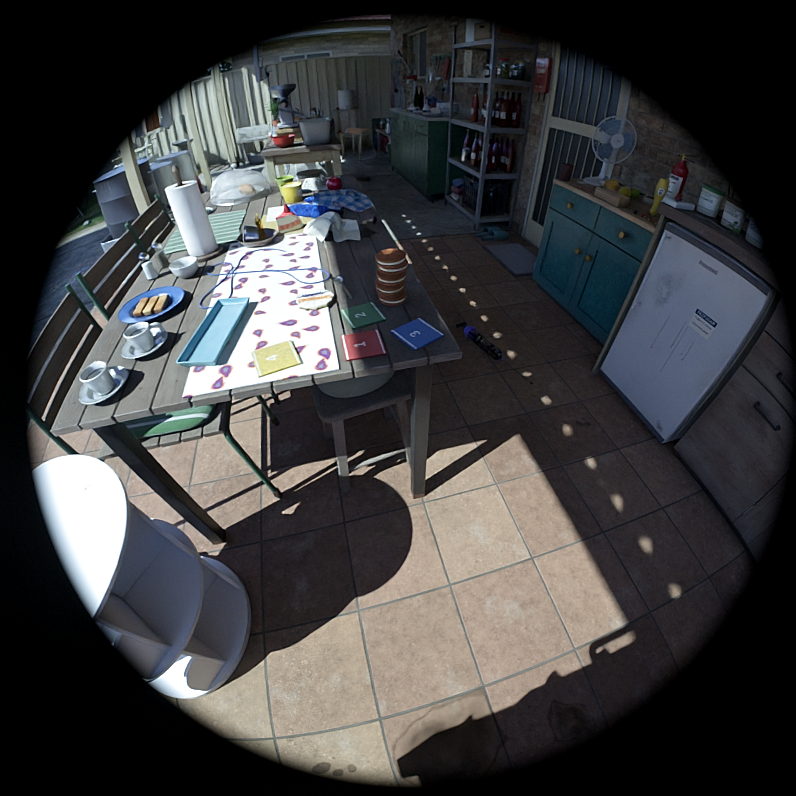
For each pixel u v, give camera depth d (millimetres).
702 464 1215
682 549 1124
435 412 1595
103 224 4021
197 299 901
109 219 2498
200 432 941
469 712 826
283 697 842
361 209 1416
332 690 863
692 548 1123
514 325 2100
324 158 2810
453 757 743
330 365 696
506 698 847
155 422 921
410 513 1248
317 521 1223
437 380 1749
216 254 1095
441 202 3896
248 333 776
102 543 512
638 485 1318
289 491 1307
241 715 794
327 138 2749
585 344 1973
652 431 1451
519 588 1063
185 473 1351
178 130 5464
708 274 1057
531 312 2208
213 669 817
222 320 808
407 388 1067
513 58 2494
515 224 3208
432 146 3418
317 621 994
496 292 2387
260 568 1100
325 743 763
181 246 1185
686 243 1110
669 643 907
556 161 2454
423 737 782
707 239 996
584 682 861
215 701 811
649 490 1302
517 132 2652
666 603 999
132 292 951
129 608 675
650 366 1403
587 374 1787
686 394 1250
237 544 1154
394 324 808
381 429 1523
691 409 1245
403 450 1292
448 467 1386
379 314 828
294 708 824
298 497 1289
